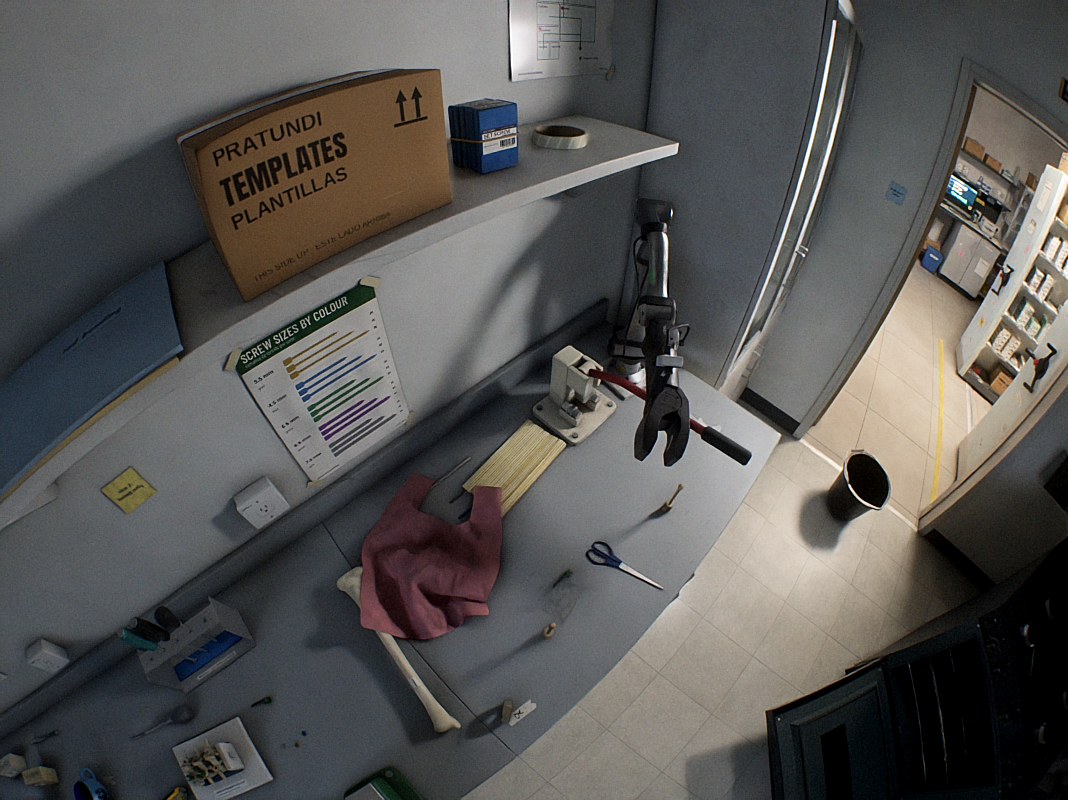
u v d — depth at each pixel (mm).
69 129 224
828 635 1276
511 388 1135
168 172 350
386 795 432
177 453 540
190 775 367
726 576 1566
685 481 921
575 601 748
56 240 272
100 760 338
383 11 408
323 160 310
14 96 143
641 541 828
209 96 334
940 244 3566
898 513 1611
